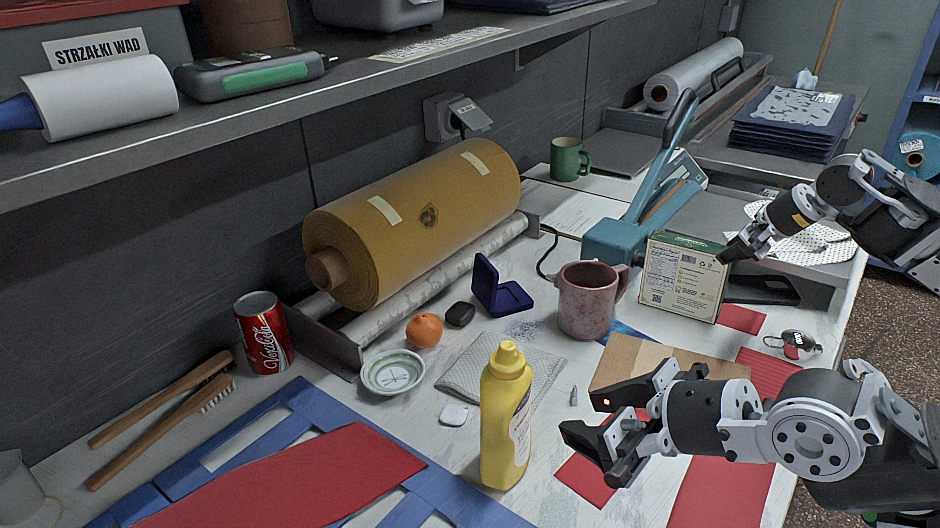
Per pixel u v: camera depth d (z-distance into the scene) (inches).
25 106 16.82
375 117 40.29
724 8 96.11
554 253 44.97
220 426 30.44
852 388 14.35
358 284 34.00
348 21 31.49
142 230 29.55
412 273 35.59
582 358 34.34
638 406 20.24
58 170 16.22
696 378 19.86
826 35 97.97
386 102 40.70
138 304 30.59
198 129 19.12
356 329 33.93
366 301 34.62
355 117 38.80
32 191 15.87
